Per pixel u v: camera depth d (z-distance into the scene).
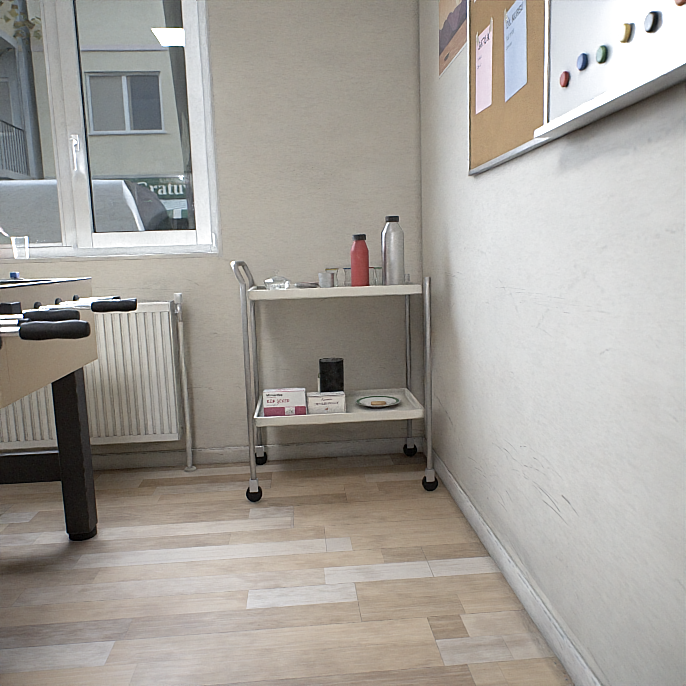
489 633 1.490
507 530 1.738
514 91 1.498
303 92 2.613
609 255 1.108
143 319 2.566
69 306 1.699
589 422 1.213
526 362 1.537
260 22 2.561
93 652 1.466
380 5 2.588
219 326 2.724
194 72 2.662
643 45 0.951
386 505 2.267
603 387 1.151
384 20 2.597
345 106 2.634
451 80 2.127
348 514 2.200
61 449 2.015
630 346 1.051
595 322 1.171
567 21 1.203
